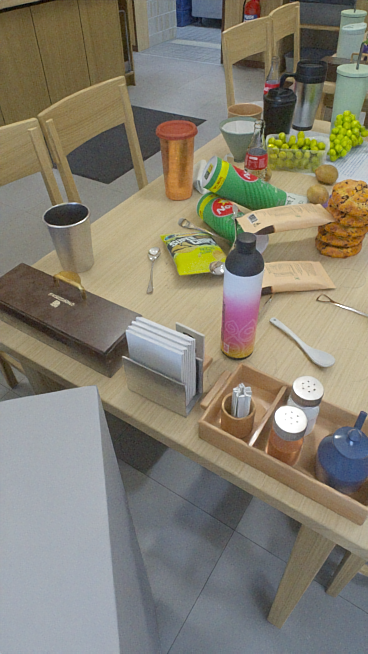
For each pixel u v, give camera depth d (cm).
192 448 58.2
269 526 120.4
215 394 59.5
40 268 87.7
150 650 65.4
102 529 37.8
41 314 68.8
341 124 116.7
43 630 32.7
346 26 167.8
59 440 44.2
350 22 170.8
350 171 113.3
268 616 102.3
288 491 53.6
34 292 72.7
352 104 120.5
